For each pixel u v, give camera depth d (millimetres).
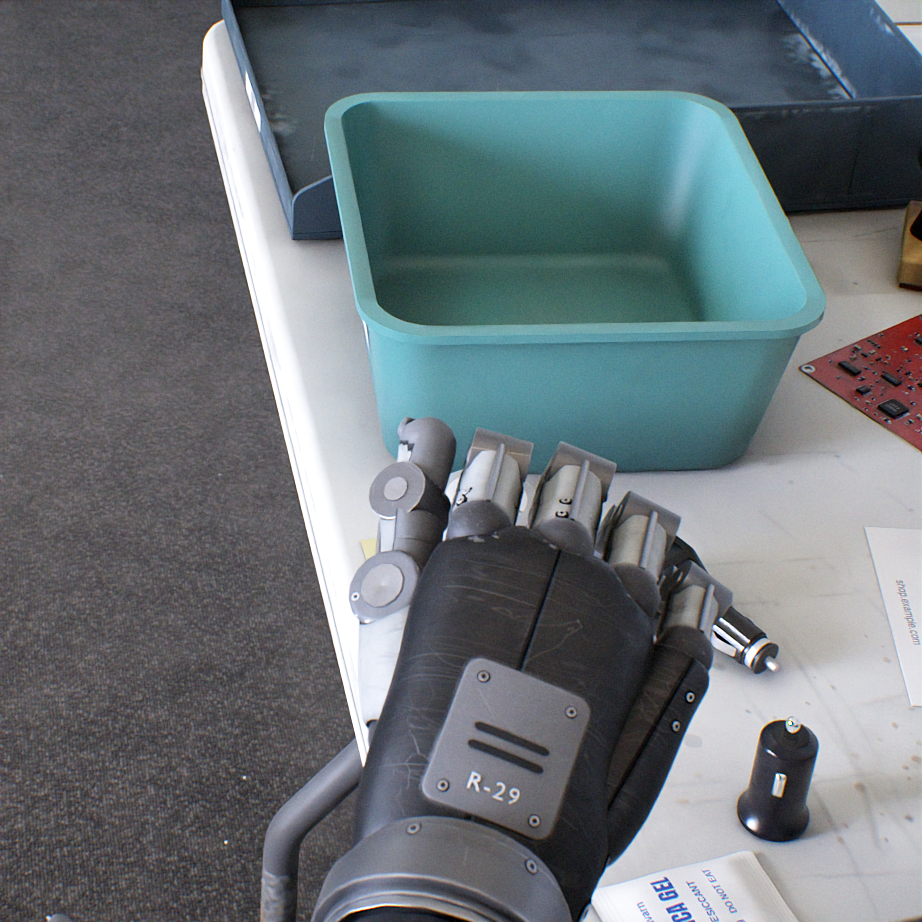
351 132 988
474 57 1198
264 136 1105
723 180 977
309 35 1212
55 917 532
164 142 2630
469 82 1174
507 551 575
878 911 721
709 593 602
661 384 870
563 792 547
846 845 744
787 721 726
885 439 937
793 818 740
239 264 2413
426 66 1187
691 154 1009
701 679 576
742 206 950
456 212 1019
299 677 1876
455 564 574
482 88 1169
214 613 1939
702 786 764
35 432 2146
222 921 1654
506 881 514
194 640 1909
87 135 2636
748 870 729
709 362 864
